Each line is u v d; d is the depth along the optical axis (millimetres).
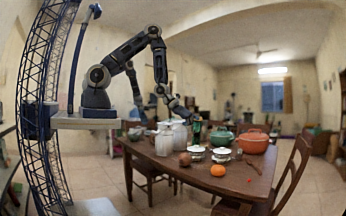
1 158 332
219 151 665
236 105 5110
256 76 4486
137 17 2325
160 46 648
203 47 3723
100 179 1471
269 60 3845
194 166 637
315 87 2563
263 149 681
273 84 4030
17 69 1168
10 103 1072
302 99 3013
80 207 657
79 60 2139
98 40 2376
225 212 523
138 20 2438
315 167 1004
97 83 539
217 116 5529
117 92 2739
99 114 522
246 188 369
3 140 432
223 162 648
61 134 1867
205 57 4536
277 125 3633
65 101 1911
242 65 4918
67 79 1988
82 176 1411
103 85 554
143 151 861
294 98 3277
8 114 1022
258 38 2633
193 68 4561
